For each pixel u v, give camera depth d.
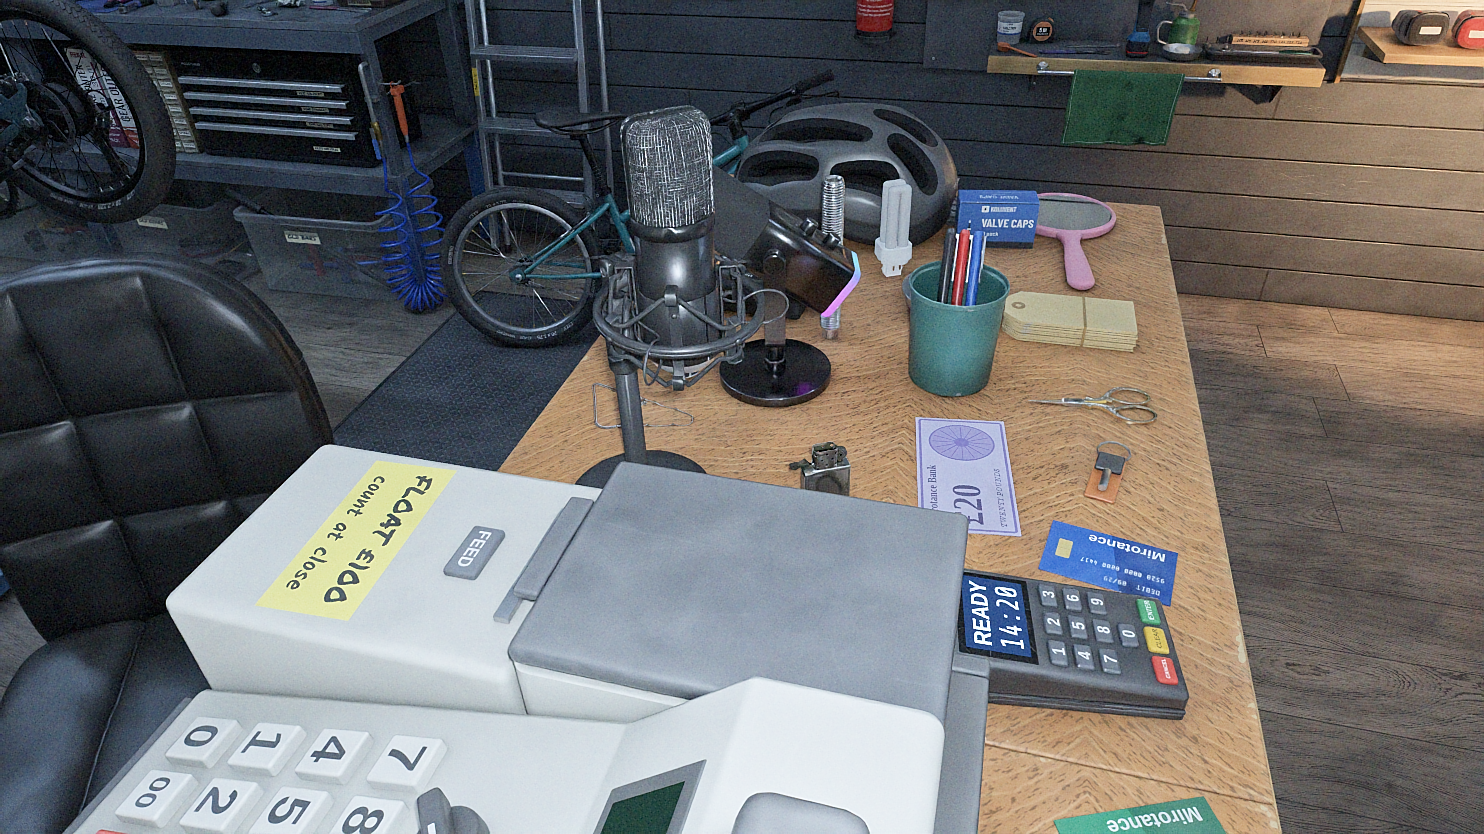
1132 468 0.737
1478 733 1.746
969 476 0.735
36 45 3.827
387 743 0.378
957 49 2.850
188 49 3.004
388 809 0.342
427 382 2.829
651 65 3.163
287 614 0.398
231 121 3.109
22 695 1.148
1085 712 0.558
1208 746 0.536
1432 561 2.100
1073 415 0.796
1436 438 2.452
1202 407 2.597
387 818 0.338
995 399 0.819
